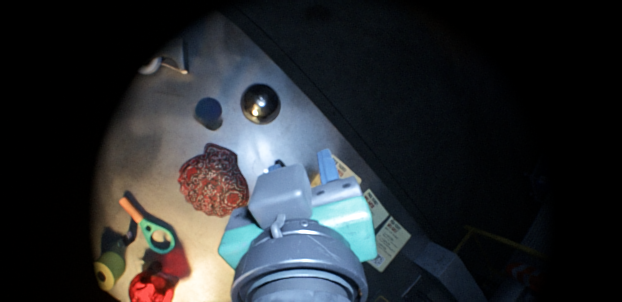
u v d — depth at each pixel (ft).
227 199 1.393
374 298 2.128
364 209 0.296
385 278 2.113
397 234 2.005
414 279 2.247
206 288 1.594
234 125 1.366
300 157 1.553
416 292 2.278
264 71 1.327
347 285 0.254
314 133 1.537
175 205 1.379
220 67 1.241
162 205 1.352
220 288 1.629
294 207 0.289
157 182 1.306
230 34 1.196
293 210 0.292
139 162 1.238
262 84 1.243
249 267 0.229
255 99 1.221
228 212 1.478
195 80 1.217
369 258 0.354
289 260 0.218
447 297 2.479
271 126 1.438
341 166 1.661
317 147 1.570
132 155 1.212
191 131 1.294
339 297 0.226
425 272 2.142
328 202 0.334
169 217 1.386
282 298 0.208
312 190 0.374
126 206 1.235
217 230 1.510
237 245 0.315
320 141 1.565
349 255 0.257
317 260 0.222
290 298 0.207
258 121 1.337
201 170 1.271
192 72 1.197
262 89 1.228
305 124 1.501
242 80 1.304
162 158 1.280
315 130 1.533
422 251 2.155
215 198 1.363
